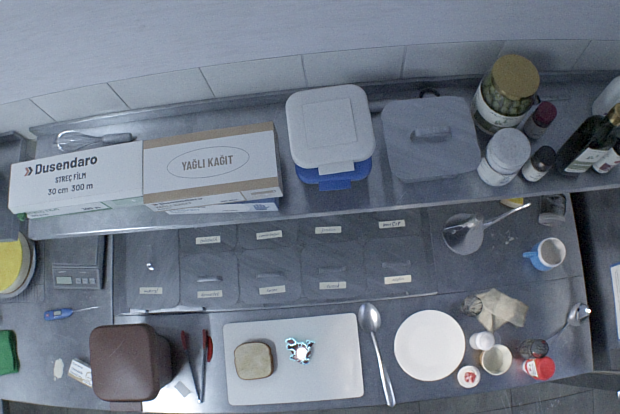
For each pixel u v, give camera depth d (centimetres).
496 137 90.7
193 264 149.0
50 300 157.6
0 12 69.6
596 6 79.3
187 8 77.9
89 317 154.9
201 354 148.8
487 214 152.8
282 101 110.2
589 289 146.1
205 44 88.5
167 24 81.4
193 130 110.8
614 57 96.6
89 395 147.6
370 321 147.1
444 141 94.2
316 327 146.6
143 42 85.6
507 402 216.8
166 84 100.6
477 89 97.0
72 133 108.7
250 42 89.3
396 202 102.2
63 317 154.4
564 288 143.9
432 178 100.2
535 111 95.7
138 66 93.1
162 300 146.7
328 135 86.8
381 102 106.0
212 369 147.2
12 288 153.2
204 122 111.1
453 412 218.3
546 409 213.4
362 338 146.1
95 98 102.7
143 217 106.2
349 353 143.7
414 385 140.8
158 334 151.5
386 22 85.8
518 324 140.8
